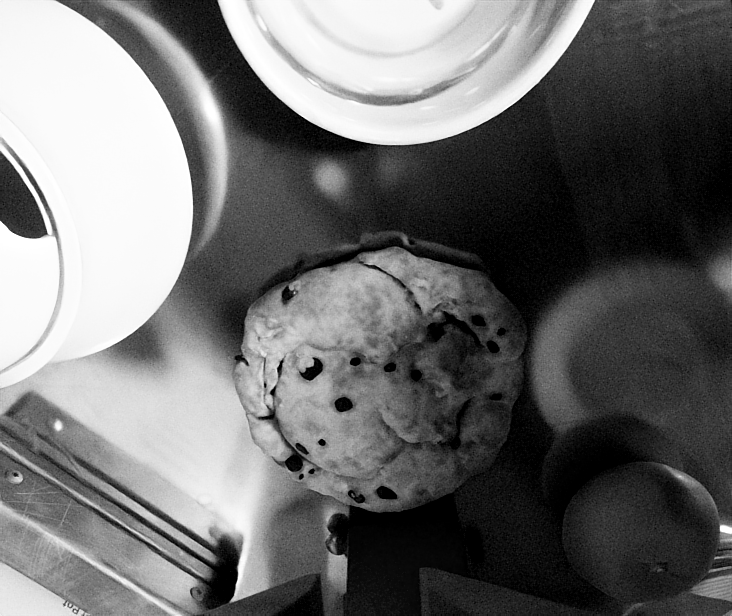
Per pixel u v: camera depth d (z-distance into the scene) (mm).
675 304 226
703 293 223
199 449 268
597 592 290
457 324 219
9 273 142
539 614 58
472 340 220
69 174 154
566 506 269
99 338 193
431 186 212
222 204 220
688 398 242
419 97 188
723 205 209
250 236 224
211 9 193
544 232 217
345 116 184
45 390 259
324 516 280
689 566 234
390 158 209
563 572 286
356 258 220
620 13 186
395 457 237
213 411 259
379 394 222
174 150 181
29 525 250
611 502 235
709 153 202
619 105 198
